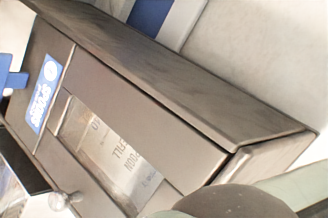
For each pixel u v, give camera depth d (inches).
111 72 10.08
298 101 11.82
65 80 11.86
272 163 8.84
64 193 11.02
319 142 11.42
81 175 11.54
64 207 10.84
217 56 13.99
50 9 13.15
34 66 13.36
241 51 13.22
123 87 9.74
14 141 16.43
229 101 10.00
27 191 13.68
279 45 12.16
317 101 11.38
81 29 11.88
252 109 10.06
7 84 13.28
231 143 7.38
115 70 10.17
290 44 11.89
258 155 7.35
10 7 14.83
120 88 9.84
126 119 9.74
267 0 12.36
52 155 12.82
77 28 11.82
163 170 8.85
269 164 8.70
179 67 11.72
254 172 8.27
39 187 14.12
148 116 9.11
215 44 14.02
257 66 12.80
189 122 8.17
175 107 8.42
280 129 9.21
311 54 11.42
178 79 10.28
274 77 12.36
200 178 8.02
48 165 13.08
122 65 9.75
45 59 12.70
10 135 16.77
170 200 8.74
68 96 11.79
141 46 12.69
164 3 15.82
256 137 8.00
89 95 10.92
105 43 11.24
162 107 8.77
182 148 8.35
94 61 10.62
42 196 13.92
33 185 14.11
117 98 9.96
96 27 13.03
